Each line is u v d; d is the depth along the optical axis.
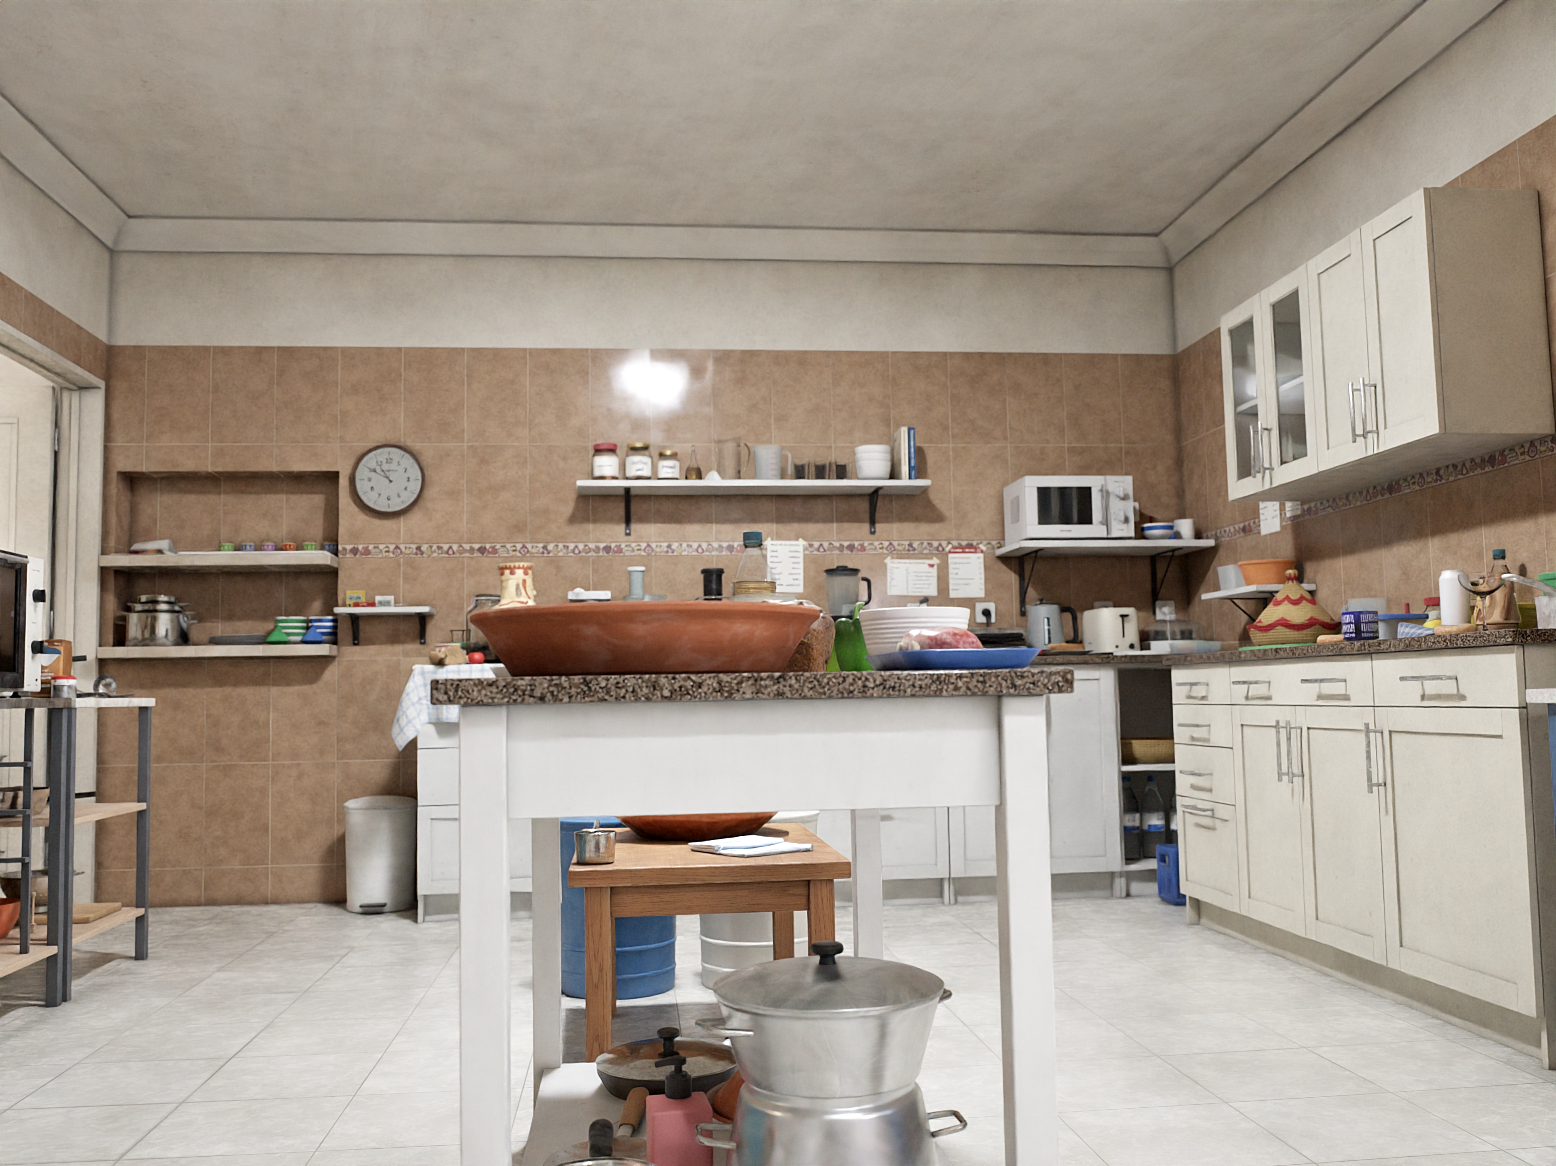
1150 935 4.170
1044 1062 1.420
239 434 5.284
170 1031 3.157
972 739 1.455
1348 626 3.427
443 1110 2.519
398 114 4.363
